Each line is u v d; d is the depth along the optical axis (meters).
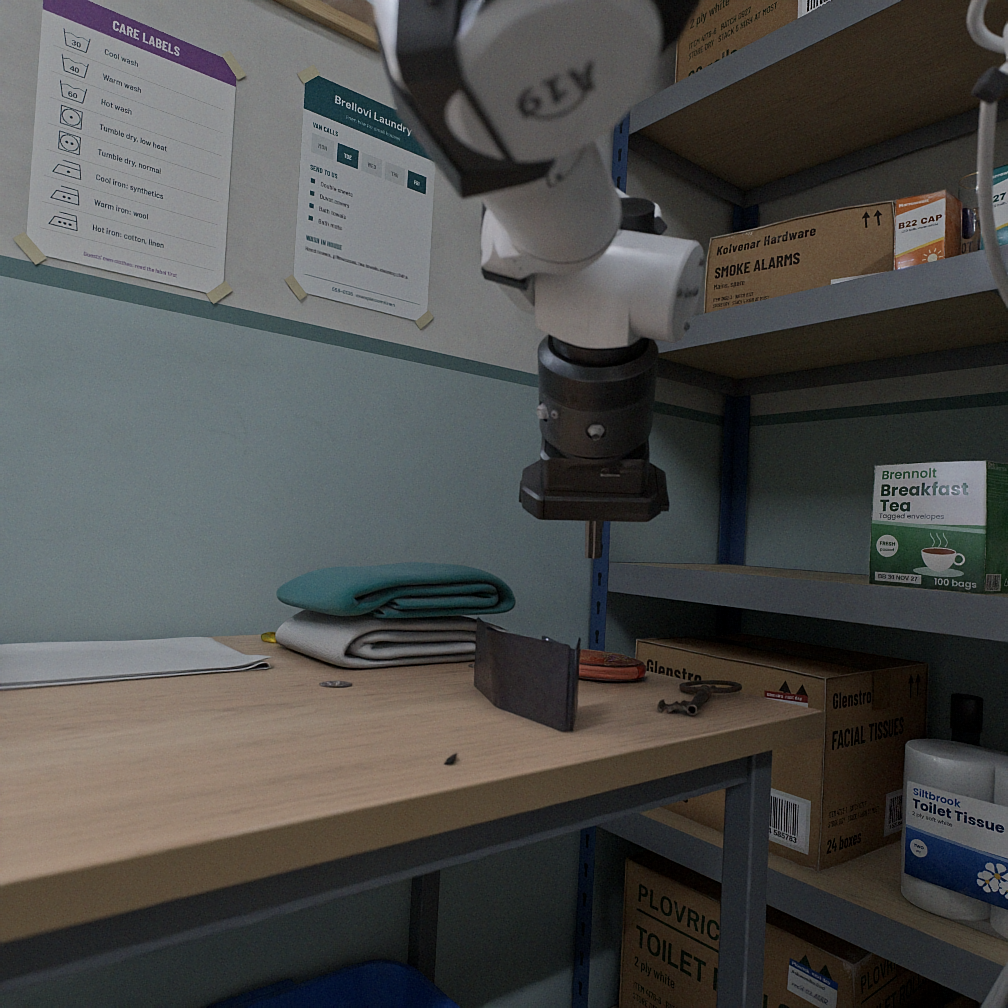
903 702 1.187
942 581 0.964
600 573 1.335
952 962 0.874
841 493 1.440
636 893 1.294
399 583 0.790
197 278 0.941
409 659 0.803
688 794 0.627
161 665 0.727
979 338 1.212
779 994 1.092
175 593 0.929
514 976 1.271
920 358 1.323
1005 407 1.236
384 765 0.469
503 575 1.249
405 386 1.130
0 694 0.596
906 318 1.127
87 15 0.863
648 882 1.277
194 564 0.943
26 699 0.585
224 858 0.354
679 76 1.343
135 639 0.902
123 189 0.888
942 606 0.904
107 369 0.881
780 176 1.547
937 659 1.292
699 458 1.570
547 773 0.480
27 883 0.305
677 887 1.233
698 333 1.204
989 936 0.902
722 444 1.619
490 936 1.238
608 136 1.395
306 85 1.027
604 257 0.491
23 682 0.629
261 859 0.365
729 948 0.683
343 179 1.063
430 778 0.449
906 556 1.002
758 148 1.442
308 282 1.031
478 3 0.232
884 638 1.363
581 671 0.770
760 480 1.576
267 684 0.681
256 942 0.996
